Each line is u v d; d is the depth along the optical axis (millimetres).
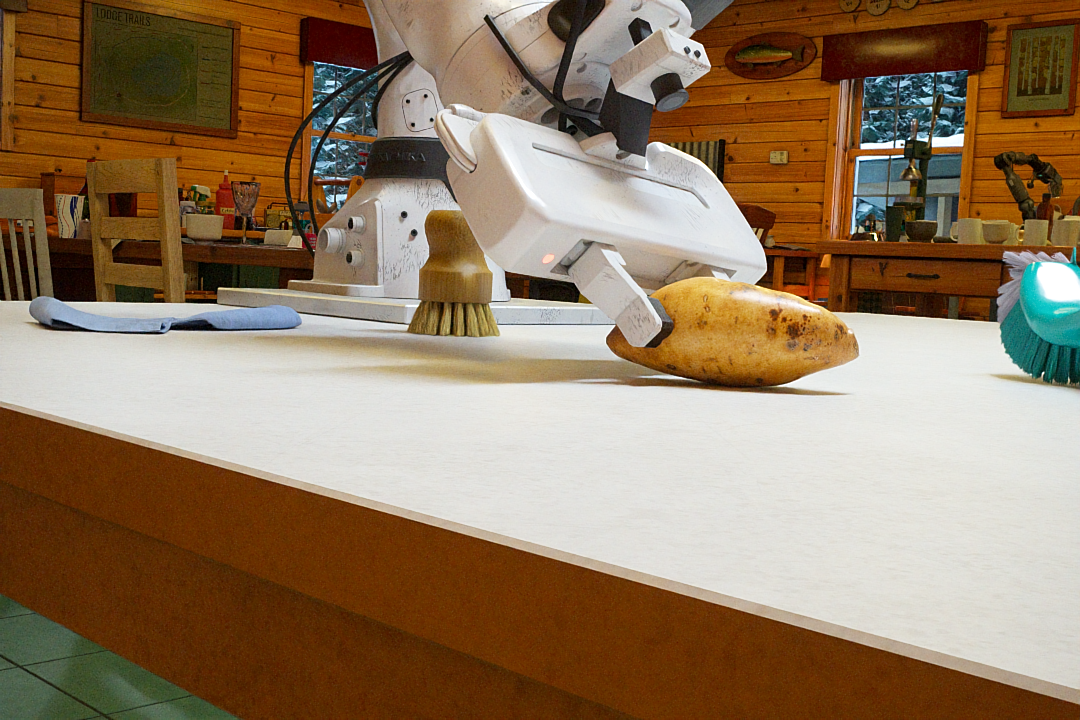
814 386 644
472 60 676
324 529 303
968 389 670
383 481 317
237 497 330
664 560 246
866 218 5551
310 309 1117
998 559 261
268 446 364
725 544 263
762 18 8695
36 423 413
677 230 659
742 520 289
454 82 686
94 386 492
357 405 471
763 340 595
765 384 615
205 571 361
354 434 396
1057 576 249
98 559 406
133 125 7743
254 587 343
